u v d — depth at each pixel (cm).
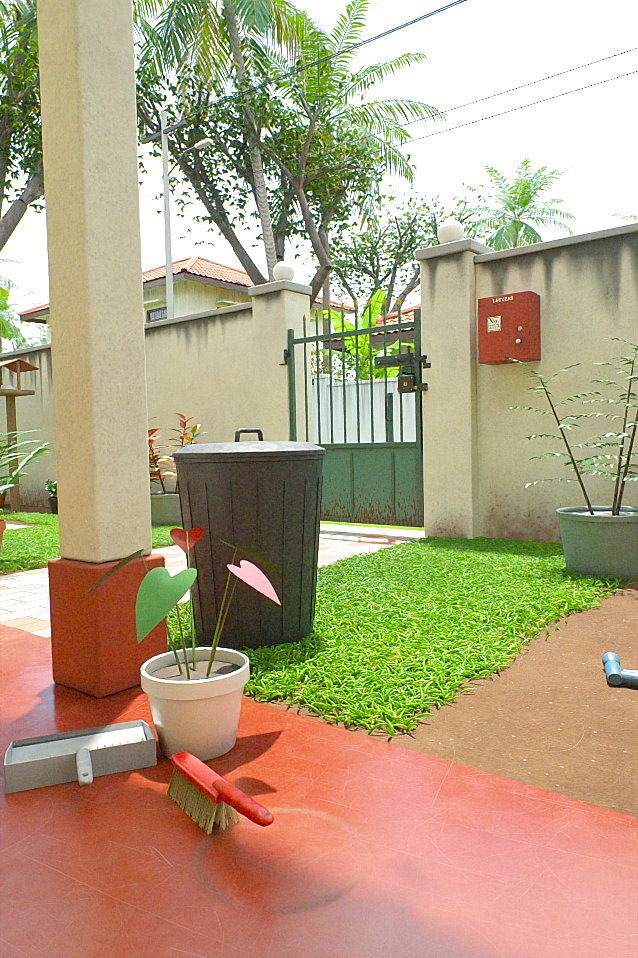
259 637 179.7
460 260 363.3
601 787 108.7
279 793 109.2
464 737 128.0
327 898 83.8
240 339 479.0
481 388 367.2
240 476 173.9
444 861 90.6
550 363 343.2
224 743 122.5
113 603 153.5
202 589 182.9
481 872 88.1
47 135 155.7
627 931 77.1
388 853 92.7
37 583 284.0
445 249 366.4
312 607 192.0
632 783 109.7
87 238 149.6
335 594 238.6
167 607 111.8
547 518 348.3
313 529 187.7
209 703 118.7
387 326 394.3
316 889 85.6
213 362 497.4
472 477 366.5
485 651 175.1
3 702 151.4
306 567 185.8
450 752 122.1
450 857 91.5
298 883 86.8
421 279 378.7
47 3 152.9
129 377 158.5
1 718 142.4
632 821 98.9
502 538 361.7
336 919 80.1
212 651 128.7
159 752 124.9
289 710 143.0
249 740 129.0
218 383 495.3
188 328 512.5
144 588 116.5
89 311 150.2
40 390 649.4
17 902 84.5
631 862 89.5
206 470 175.9
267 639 180.2
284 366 445.3
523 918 79.5
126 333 157.7
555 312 340.3
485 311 347.1
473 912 80.7
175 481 531.4
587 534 262.0
